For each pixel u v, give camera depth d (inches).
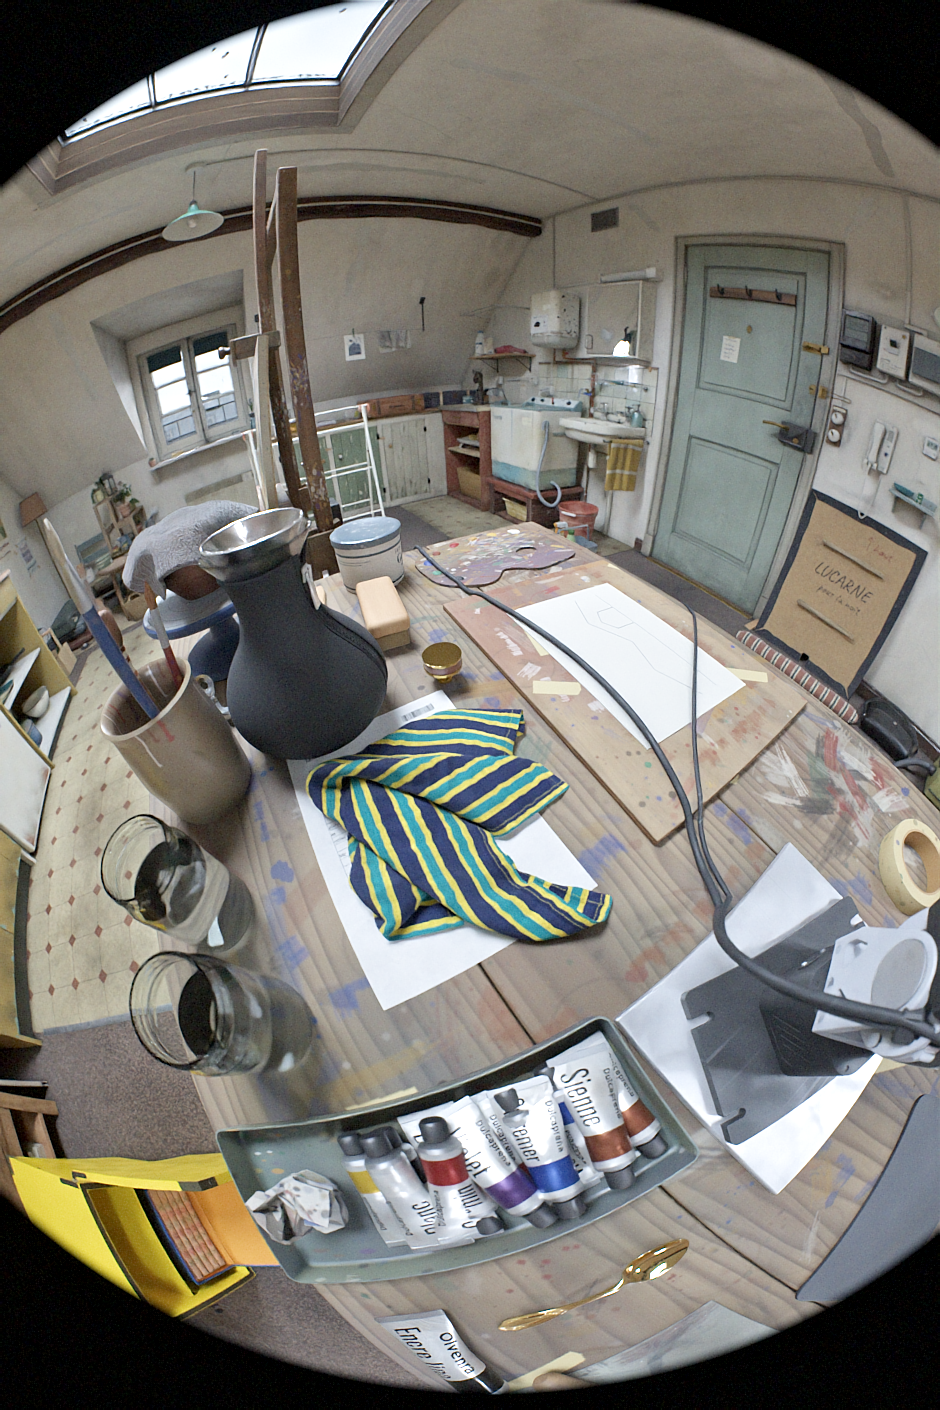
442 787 11.75
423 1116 5.64
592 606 20.57
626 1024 7.20
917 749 42.17
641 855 11.10
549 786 12.76
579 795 12.82
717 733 14.08
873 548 44.60
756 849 10.76
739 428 57.84
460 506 123.26
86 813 39.42
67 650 66.02
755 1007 6.63
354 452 107.97
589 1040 7.11
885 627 46.33
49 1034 13.80
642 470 84.10
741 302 40.49
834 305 26.60
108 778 44.77
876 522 42.51
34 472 51.18
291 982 8.14
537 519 102.38
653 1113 5.41
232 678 11.78
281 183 7.77
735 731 14.11
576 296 65.99
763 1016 6.34
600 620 19.59
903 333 19.04
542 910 9.41
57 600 76.70
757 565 69.15
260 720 11.34
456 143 22.48
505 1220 3.36
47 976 19.57
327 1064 6.55
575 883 10.58
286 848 11.25
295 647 11.36
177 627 13.88
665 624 19.41
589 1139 4.52
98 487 69.53
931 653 40.38
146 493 89.86
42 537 62.83
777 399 47.94
